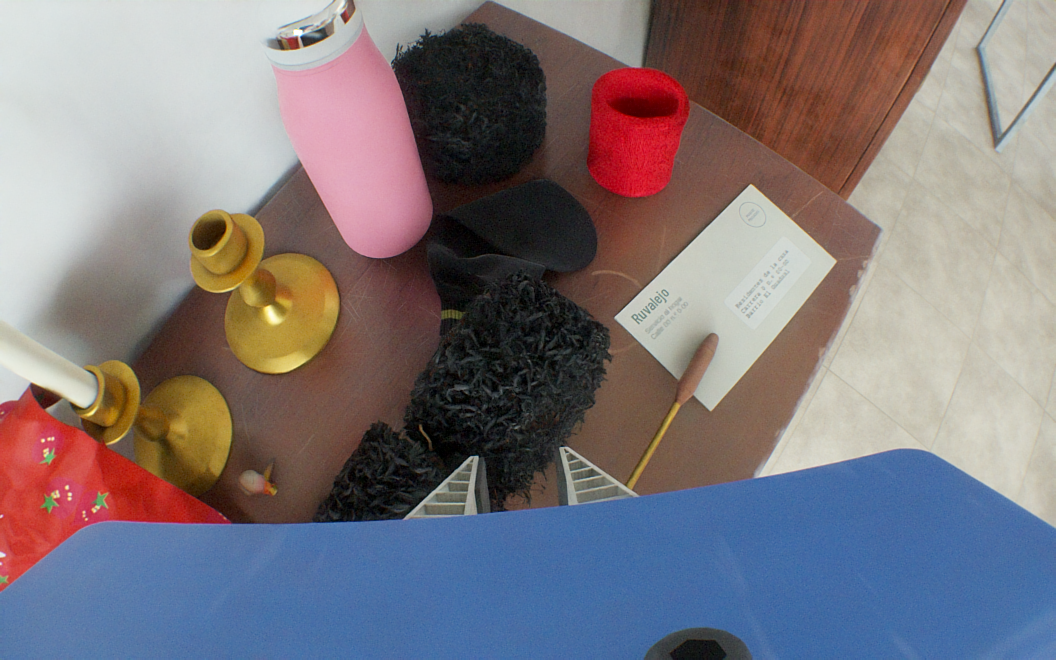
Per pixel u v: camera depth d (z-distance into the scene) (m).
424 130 0.430
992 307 1.196
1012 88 1.450
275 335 0.427
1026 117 1.184
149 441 0.372
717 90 0.951
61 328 0.372
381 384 0.428
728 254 0.447
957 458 1.085
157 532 0.056
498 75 0.436
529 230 0.455
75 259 0.355
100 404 0.305
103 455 0.317
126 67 0.306
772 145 0.964
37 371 0.254
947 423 1.114
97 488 0.314
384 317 0.444
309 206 0.481
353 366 0.433
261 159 0.470
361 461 0.312
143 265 0.420
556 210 0.462
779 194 0.465
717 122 0.491
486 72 0.440
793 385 0.412
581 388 0.374
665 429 0.387
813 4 0.682
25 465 0.260
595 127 0.419
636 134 0.395
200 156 0.410
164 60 0.329
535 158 0.484
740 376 0.415
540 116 0.450
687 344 0.425
